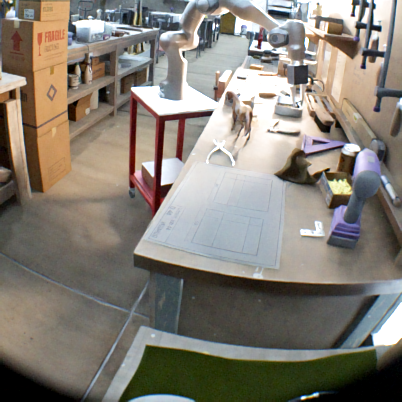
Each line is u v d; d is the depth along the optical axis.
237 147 1.147
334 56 1.874
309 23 2.003
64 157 2.270
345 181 0.851
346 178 0.879
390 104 0.906
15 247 1.394
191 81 5.660
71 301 1.134
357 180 0.545
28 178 1.873
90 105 3.426
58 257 1.422
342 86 1.583
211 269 0.546
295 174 0.937
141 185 1.974
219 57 8.328
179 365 0.371
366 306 0.527
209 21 9.593
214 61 7.718
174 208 0.750
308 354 0.385
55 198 1.970
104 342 0.932
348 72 1.500
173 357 0.389
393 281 0.463
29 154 1.966
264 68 2.780
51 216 1.767
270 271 0.541
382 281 0.469
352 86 1.394
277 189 0.870
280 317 0.581
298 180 0.911
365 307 0.529
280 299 0.571
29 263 1.309
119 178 2.392
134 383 0.316
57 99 2.149
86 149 2.784
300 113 1.510
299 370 0.347
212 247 0.614
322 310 0.555
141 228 1.828
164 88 1.897
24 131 1.942
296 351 0.398
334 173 0.881
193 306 0.625
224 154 1.083
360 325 0.516
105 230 1.750
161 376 0.340
